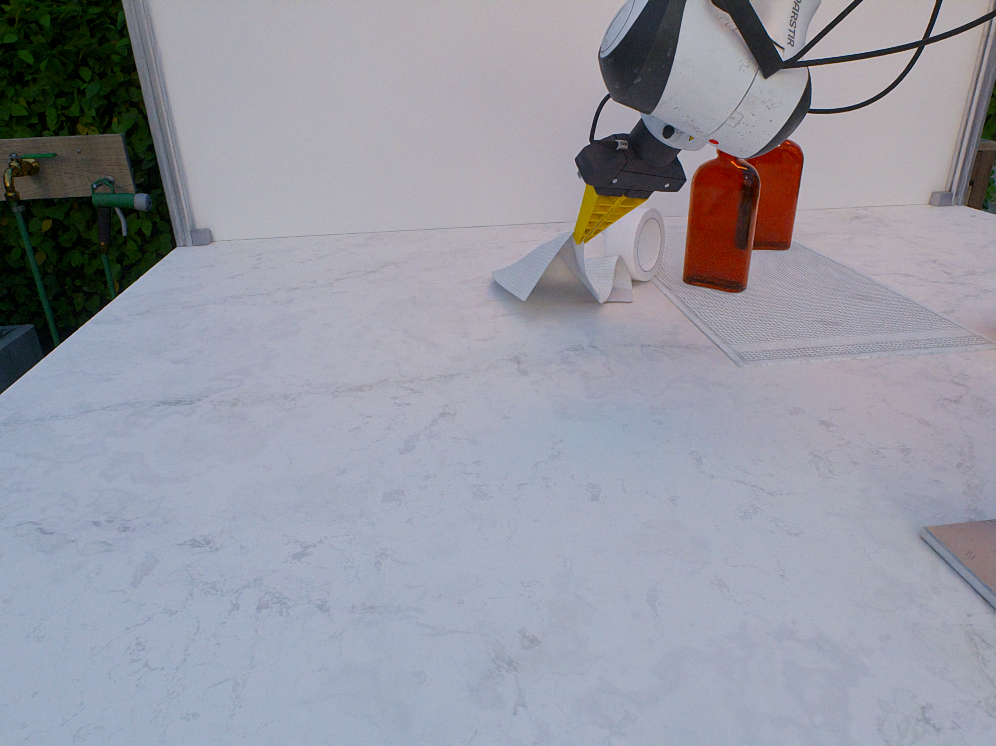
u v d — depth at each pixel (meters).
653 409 0.670
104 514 0.539
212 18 1.171
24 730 0.365
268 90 1.228
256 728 0.364
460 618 0.431
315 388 0.733
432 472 0.581
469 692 0.381
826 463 0.577
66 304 2.344
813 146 1.380
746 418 0.649
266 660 0.405
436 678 0.390
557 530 0.507
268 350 0.831
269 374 0.768
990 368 0.731
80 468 0.602
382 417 0.671
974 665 0.386
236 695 0.383
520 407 0.682
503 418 0.663
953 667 0.386
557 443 0.618
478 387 0.725
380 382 0.742
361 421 0.665
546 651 0.406
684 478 0.563
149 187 2.206
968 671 0.383
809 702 0.369
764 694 0.374
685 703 0.371
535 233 1.314
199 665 0.403
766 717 0.361
